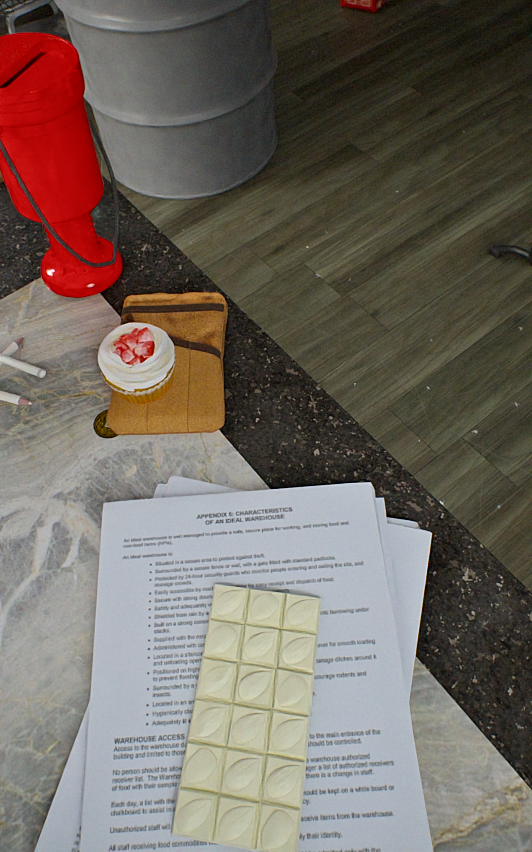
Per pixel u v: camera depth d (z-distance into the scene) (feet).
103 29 5.393
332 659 1.388
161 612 1.472
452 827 1.276
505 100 7.341
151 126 6.093
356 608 1.441
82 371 1.950
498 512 4.758
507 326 5.649
